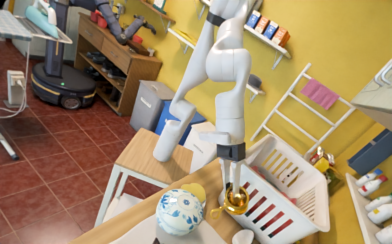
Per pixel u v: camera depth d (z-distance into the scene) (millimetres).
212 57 412
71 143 1685
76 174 1495
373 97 534
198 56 666
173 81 2262
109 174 1647
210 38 632
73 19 2305
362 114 1479
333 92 1451
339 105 1536
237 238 609
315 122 1652
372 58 1369
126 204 1246
